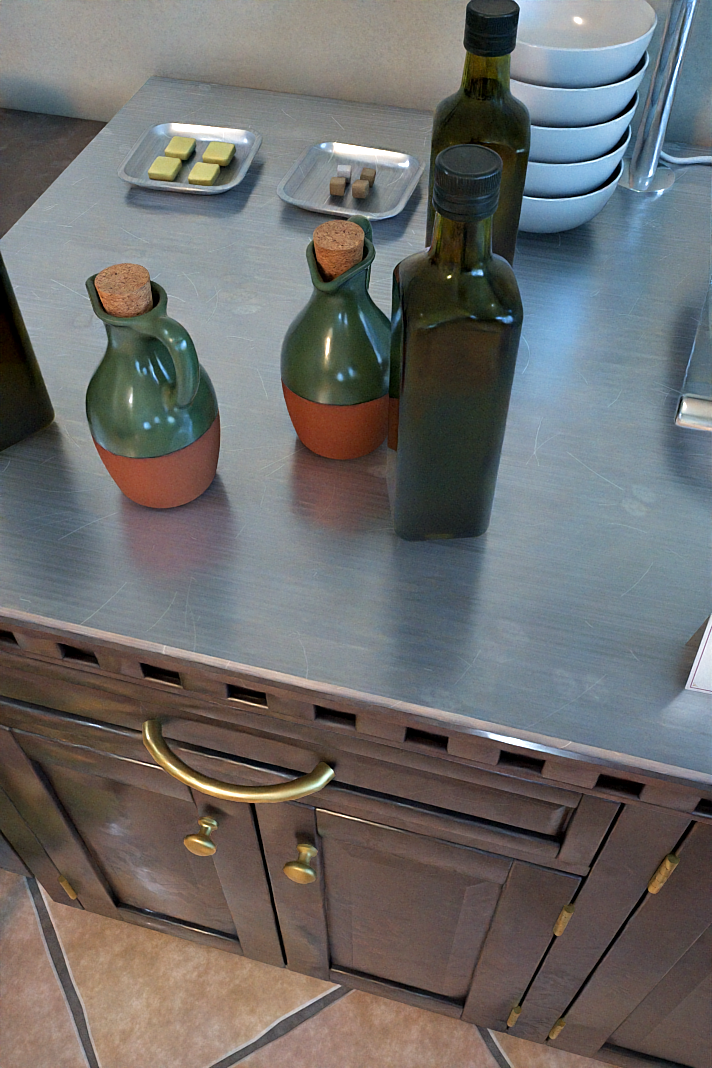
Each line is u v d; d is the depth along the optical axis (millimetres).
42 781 884
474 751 600
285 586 579
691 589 577
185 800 832
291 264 801
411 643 552
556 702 526
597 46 774
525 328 744
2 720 795
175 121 933
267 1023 1199
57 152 1044
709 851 630
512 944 870
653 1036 972
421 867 799
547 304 765
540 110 720
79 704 725
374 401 599
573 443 660
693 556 594
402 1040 1186
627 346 730
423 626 560
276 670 540
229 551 597
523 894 773
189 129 930
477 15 542
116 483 608
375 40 945
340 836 784
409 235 830
